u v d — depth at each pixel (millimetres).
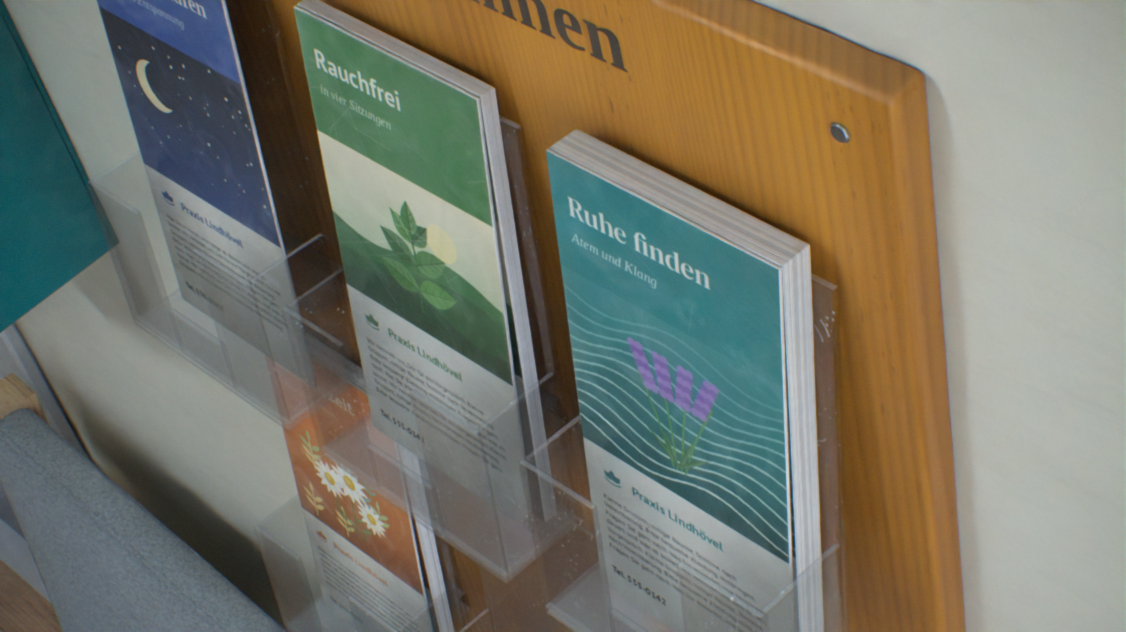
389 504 986
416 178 731
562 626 1000
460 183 710
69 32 1011
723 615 730
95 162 1116
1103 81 496
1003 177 549
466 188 709
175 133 852
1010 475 643
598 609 947
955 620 717
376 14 719
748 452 659
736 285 613
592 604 949
